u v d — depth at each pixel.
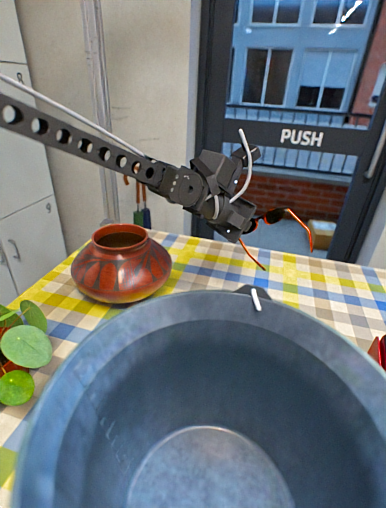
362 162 1.414
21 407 0.462
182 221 1.604
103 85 0.810
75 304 0.682
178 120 1.342
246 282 0.793
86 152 0.381
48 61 1.361
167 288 0.753
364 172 1.433
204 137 1.536
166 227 1.650
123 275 0.615
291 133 1.434
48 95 1.444
